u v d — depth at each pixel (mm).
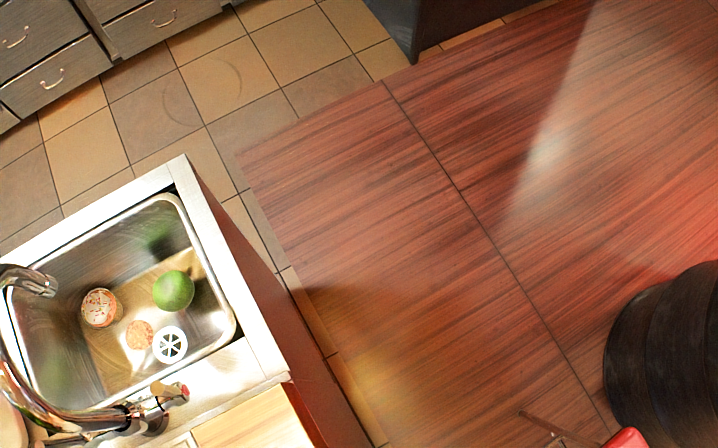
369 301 1468
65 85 1626
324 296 1475
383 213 1558
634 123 1655
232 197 1586
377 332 1437
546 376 1380
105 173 1627
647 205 1549
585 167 1599
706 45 1787
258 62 1760
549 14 1823
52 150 1666
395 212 1558
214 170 1619
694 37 1799
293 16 1830
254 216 1563
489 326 1434
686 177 1582
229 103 1704
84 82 1762
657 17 1831
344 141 1644
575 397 1356
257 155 1634
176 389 475
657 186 1572
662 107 1678
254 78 1737
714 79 1727
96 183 1615
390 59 1752
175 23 1681
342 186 1590
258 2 1861
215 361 564
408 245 1522
